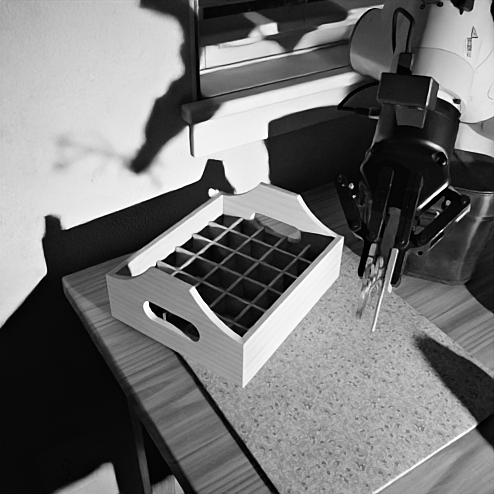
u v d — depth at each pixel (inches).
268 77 34.15
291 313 26.23
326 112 36.51
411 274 30.68
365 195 30.63
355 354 25.95
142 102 29.47
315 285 27.77
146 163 31.37
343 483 20.83
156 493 38.79
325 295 29.19
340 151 39.80
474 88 24.13
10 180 27.52
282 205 29.94
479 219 27.31
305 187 39.56
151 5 27.28
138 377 24.86
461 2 20.61
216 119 31.96
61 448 38.01
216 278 28.57
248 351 23.44
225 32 30.91
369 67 27.95
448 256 29.10
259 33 32.18
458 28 20.74
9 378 33.15
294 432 22.55
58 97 26.89
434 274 30.18
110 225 31.99
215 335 23.60
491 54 23.00
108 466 42.07
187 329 26.57
